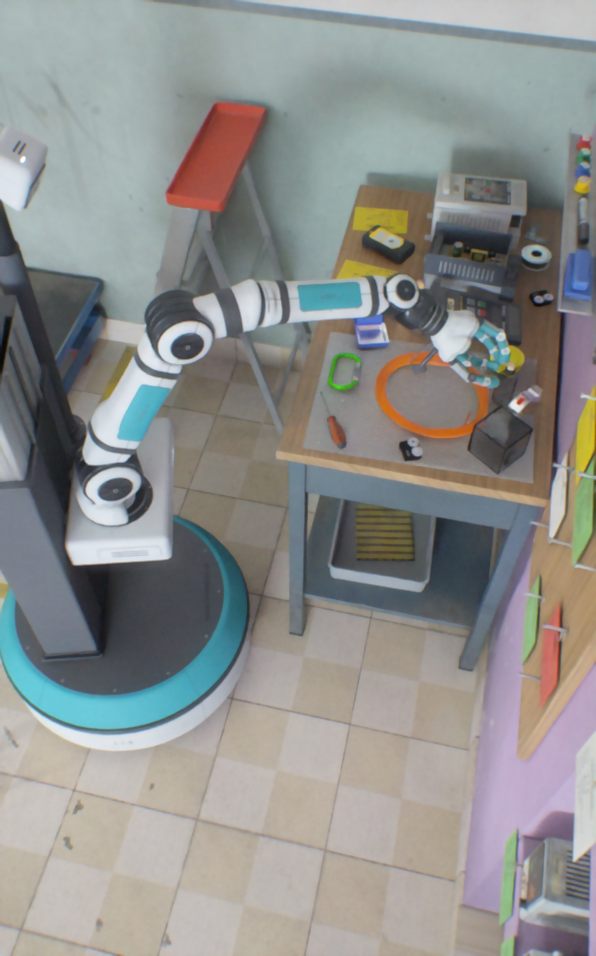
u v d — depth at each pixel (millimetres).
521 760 1442
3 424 1331
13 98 2277
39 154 1288
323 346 1812
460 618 2070
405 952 1828
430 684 2196
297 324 2602
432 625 2298
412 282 1532
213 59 2066
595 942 872
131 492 1632
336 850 1951
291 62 2029
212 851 1947
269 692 2179
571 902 1131
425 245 2020
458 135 2082
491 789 1696
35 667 1938
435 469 1615
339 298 1482
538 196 2164
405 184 2221
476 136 2074
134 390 1468
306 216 2369
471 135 2075
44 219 2589
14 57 2180
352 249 2008
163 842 1958
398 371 1769
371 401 1718
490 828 1623
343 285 1487
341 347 1810
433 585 2125
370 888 1903
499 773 1637
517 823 1377
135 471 1599
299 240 2440
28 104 2281
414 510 1718
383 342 1797
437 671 2218
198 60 2077
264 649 2251
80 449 1609
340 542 2196
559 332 1846
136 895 1890
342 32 1947
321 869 1926
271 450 2659
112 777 2046
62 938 1838
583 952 1234
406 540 2186
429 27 1896
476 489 1595
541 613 1400
